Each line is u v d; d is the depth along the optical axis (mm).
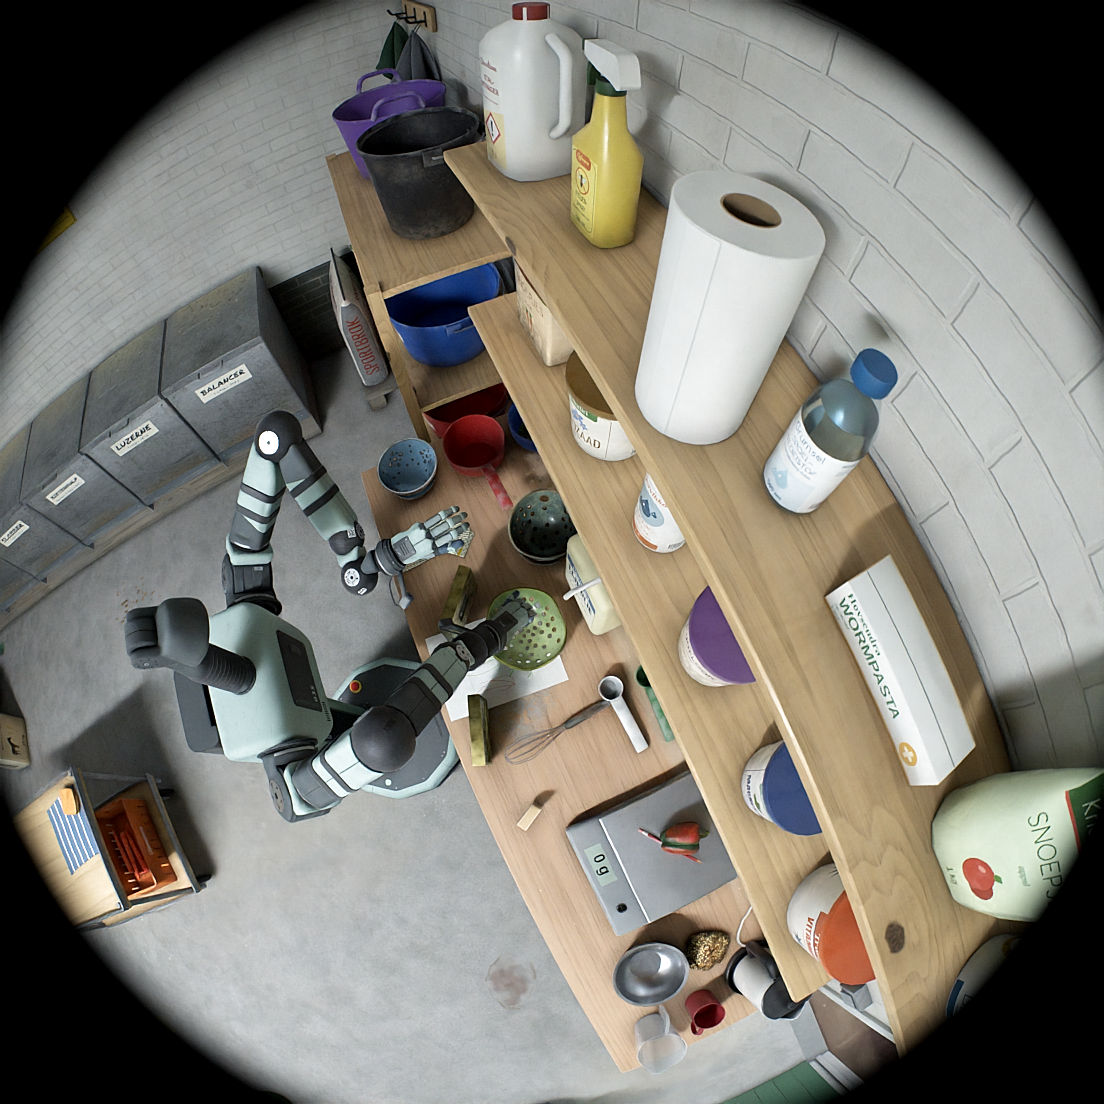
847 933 518
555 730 1199
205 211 1579
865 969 492
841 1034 1505
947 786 379
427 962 1731
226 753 769
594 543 893
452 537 892
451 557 1375
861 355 312
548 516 1382
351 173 1208
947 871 334
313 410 2490
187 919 1694
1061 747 305
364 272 1027
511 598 1112
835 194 368
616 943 1045
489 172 671
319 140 1581
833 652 428
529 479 1451
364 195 1153
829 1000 1595
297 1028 1541
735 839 727
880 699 400
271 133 1428
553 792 1179
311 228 1979
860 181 331
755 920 1052
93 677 2090
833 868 660
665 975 993
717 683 751
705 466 489
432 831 1940
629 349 537
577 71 495
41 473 1608
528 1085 1497
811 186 389
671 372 422
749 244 285
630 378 523
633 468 941
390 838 1923
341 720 1540
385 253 1049
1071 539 270
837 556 459
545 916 1072
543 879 1106
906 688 368
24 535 1743
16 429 1716
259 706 799
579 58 476
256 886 1802
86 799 1236
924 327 355
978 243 253
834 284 438
